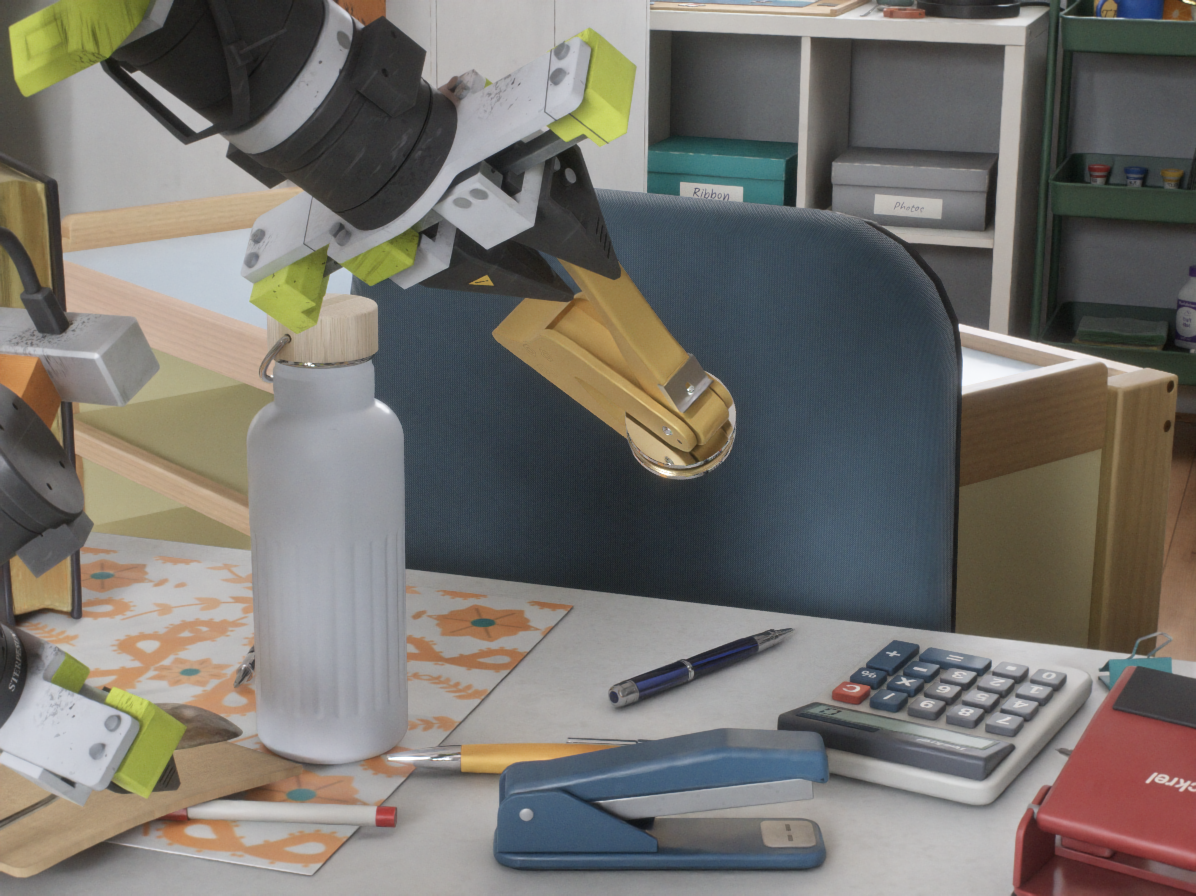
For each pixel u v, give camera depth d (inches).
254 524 40.53
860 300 50.30
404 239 31.00
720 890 36.92
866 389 50.75
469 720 43.44
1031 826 35.84
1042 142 157.12
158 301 80.13
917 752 40.25
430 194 30.06
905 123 173.57
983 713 42.27
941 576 51.45
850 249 50.19
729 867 37.45
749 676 45.66
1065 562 70.59
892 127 173.95
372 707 41.06
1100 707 37.20
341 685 40.69
